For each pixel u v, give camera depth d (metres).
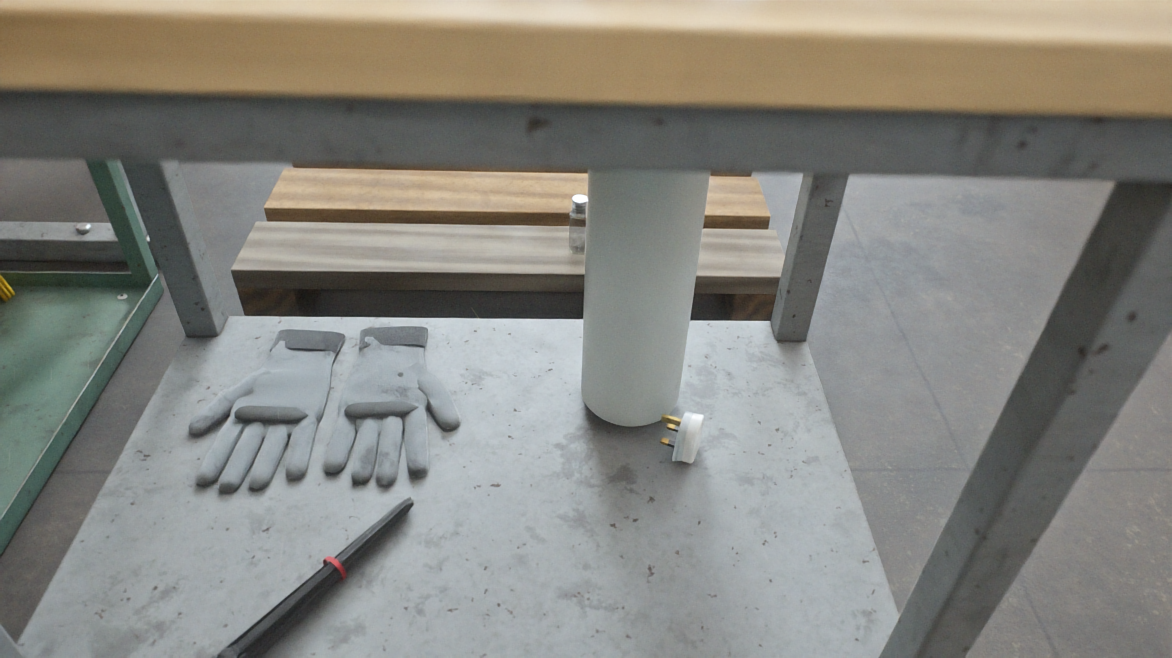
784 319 1.006
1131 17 0.315
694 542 0.793
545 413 0.916
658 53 0.291
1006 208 1.808
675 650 0.707
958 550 0.552
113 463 1.165
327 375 0.934
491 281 1.328
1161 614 1.046
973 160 0.346
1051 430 0.457
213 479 0.822
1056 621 1.033
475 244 1.378
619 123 0.330
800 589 0.758
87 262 1.520
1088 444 0.466
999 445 0.502
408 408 0.894
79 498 1.116
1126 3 0.328
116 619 0.708
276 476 0.833
